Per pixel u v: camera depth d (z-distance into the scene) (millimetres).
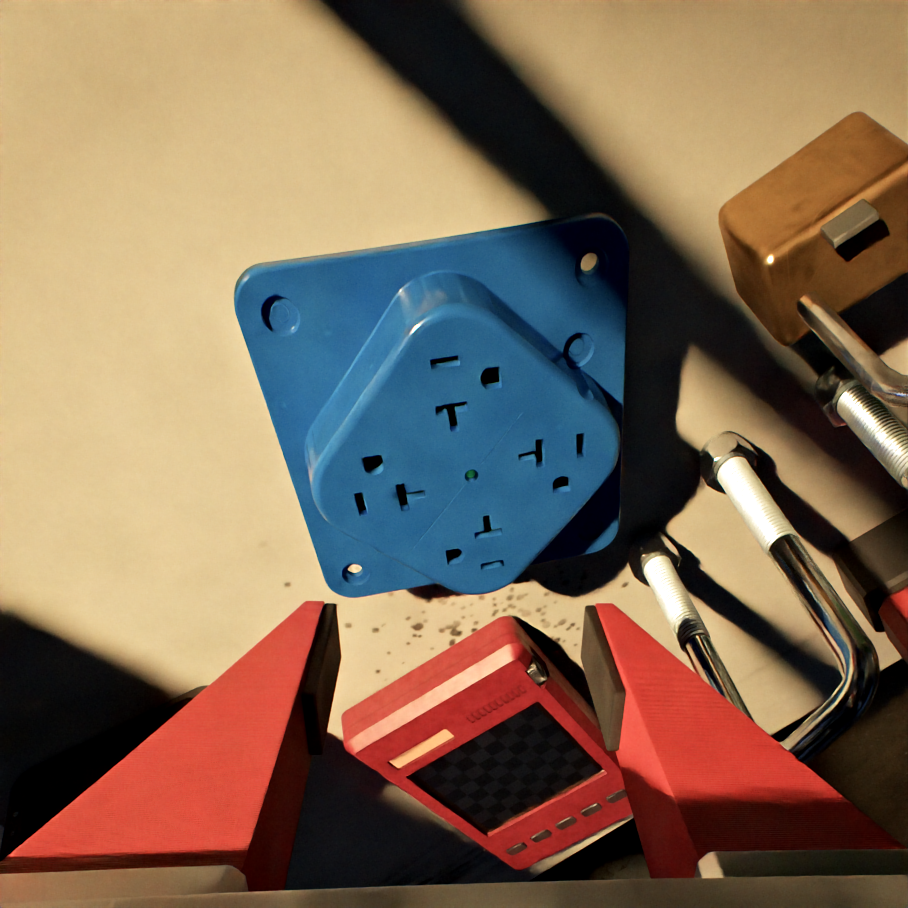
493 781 422
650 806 116
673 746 114
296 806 121
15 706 354
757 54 245
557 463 265
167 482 296
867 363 224
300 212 247
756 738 116
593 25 232
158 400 276
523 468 264
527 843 469
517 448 258
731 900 67
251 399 281
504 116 241
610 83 242
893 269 256
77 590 320
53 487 290
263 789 102
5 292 247
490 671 361
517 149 247
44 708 358
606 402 264
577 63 237
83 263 246
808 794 105
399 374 234
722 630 413
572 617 384
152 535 309
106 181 234
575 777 435
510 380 242
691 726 118
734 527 366
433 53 229
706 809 101
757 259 249
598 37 234
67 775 364
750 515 305
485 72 234
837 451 349
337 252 256
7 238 239
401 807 462
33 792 367
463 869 525
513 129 244
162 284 253
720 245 279
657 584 342
